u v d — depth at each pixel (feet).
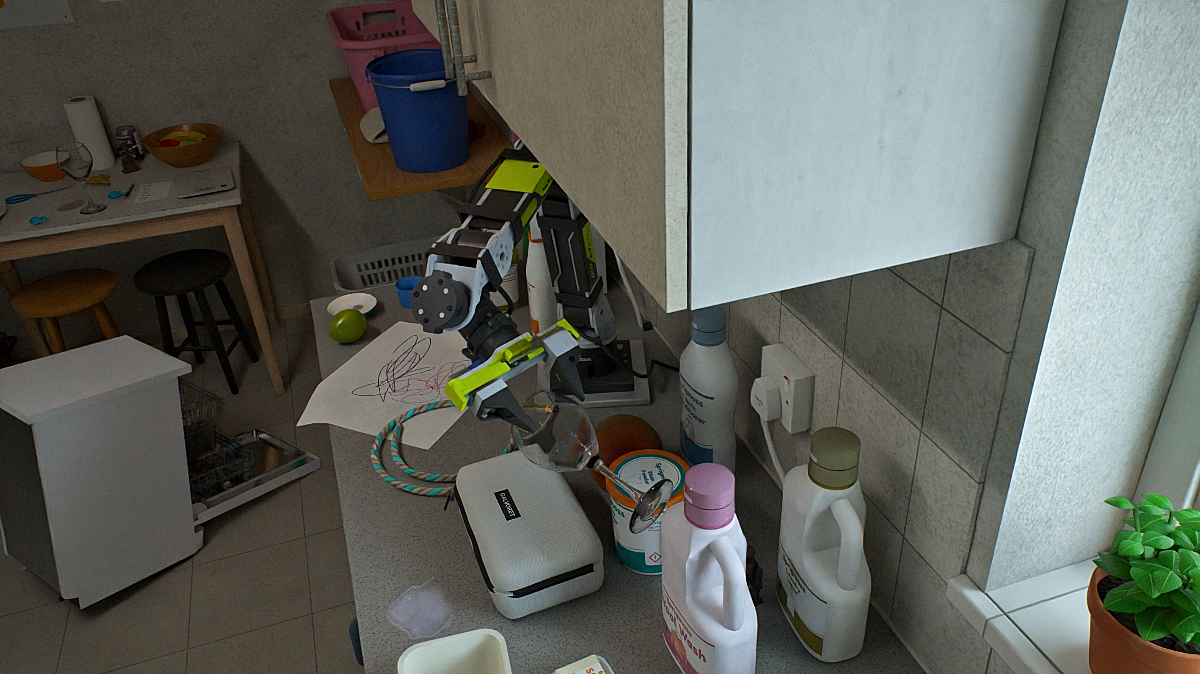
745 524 4.165
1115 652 2.586
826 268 2.386
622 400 4.976
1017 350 2.650
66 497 7.266
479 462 4.188
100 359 7.837
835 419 3.720
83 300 9.696
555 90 2.845
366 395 5.211
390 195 7.865
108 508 7.589
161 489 7.952
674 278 2.252
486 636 3.361
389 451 4.761
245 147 10.990
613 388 5.028
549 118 2.988
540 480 4.048
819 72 2.100
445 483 4.519
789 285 2.374
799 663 3.509
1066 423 2.751
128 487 7.687
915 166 2.320
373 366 5.467
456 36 3.598
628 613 3.758
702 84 2.020
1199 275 2.615
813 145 2.190
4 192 9.752
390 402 5.139
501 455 4.233
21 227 8.920
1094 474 2.924
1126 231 2.433
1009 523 2.906
